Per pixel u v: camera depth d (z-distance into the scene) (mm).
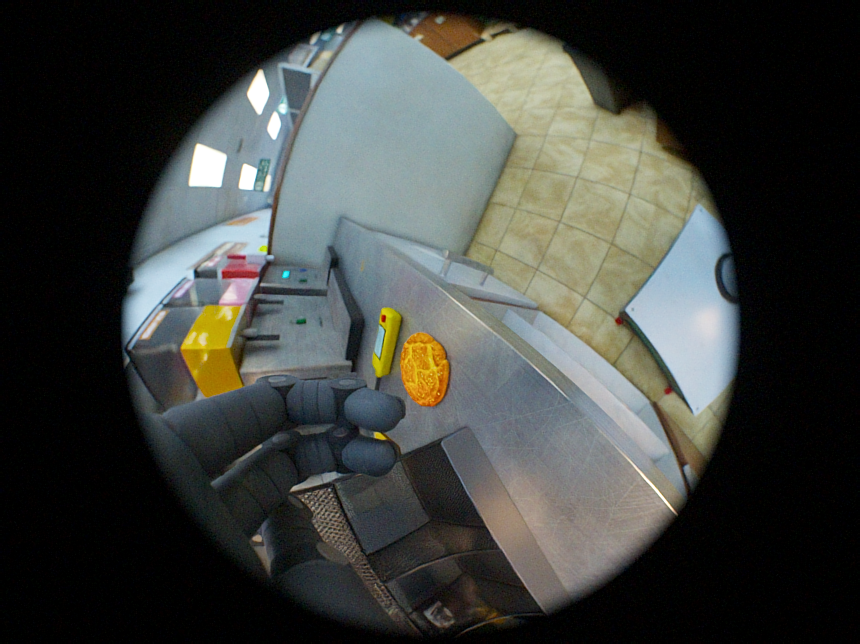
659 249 399
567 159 651
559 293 819
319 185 586
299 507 50
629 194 453
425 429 235
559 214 767
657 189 328
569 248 755
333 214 700
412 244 844
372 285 364
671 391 342
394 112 517
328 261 644
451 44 808
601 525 59
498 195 1047
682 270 229
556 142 665
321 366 381
